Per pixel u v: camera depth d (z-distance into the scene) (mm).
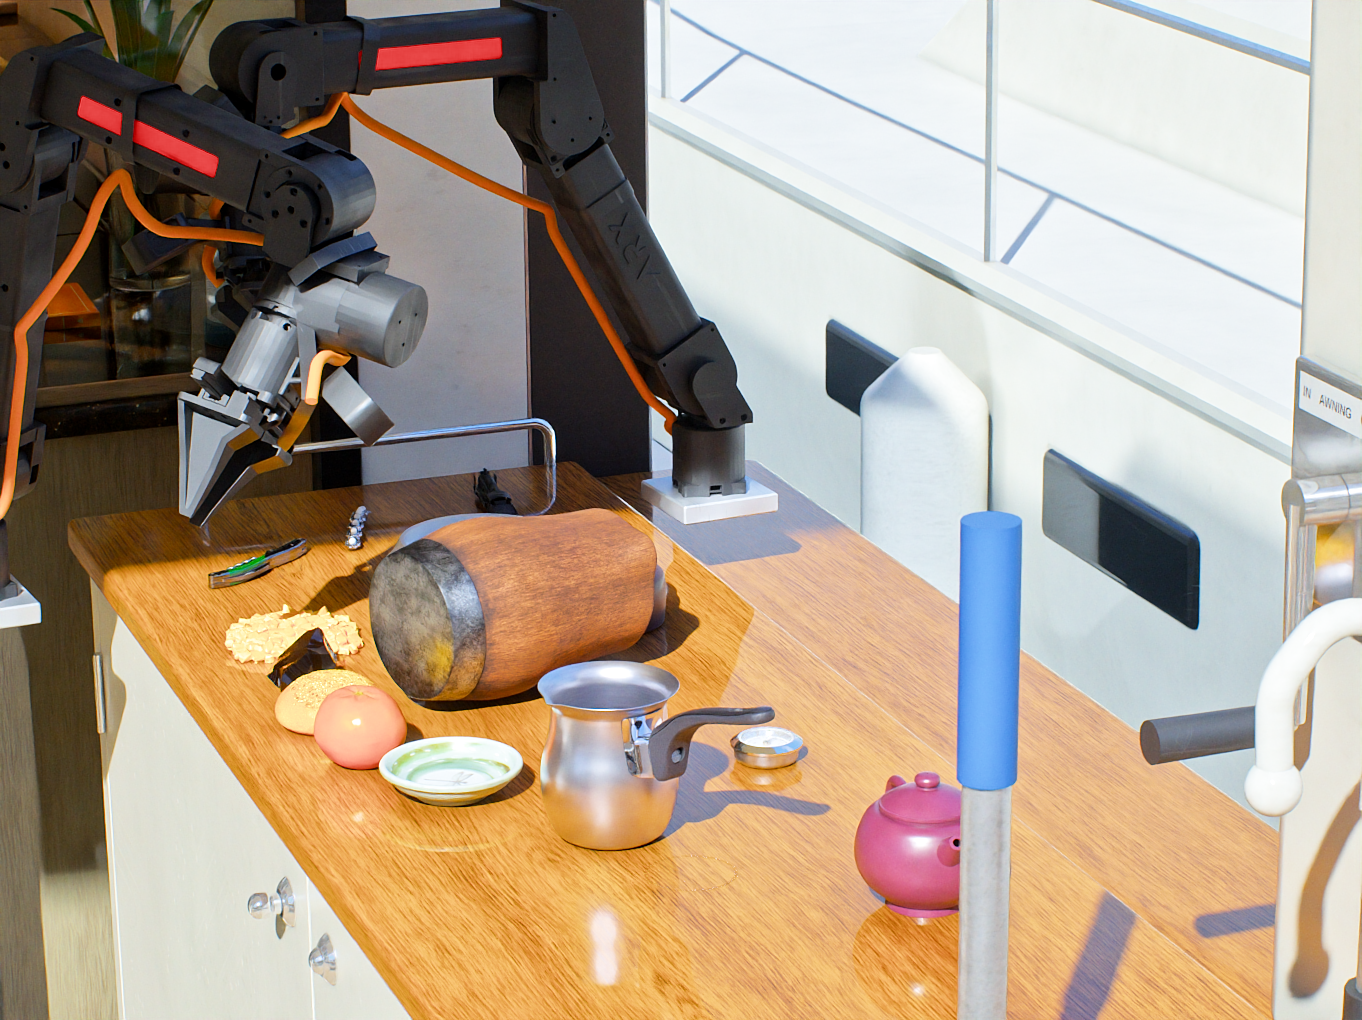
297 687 2637
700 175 8376
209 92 2833
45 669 3537
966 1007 1810
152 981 3092
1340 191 2054
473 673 2632
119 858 3166
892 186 7784
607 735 2394
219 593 2937
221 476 2658
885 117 8483
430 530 3008
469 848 2434
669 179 8572
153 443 3511
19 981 3617
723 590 2932
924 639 2997
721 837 2448
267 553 2993
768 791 2525
